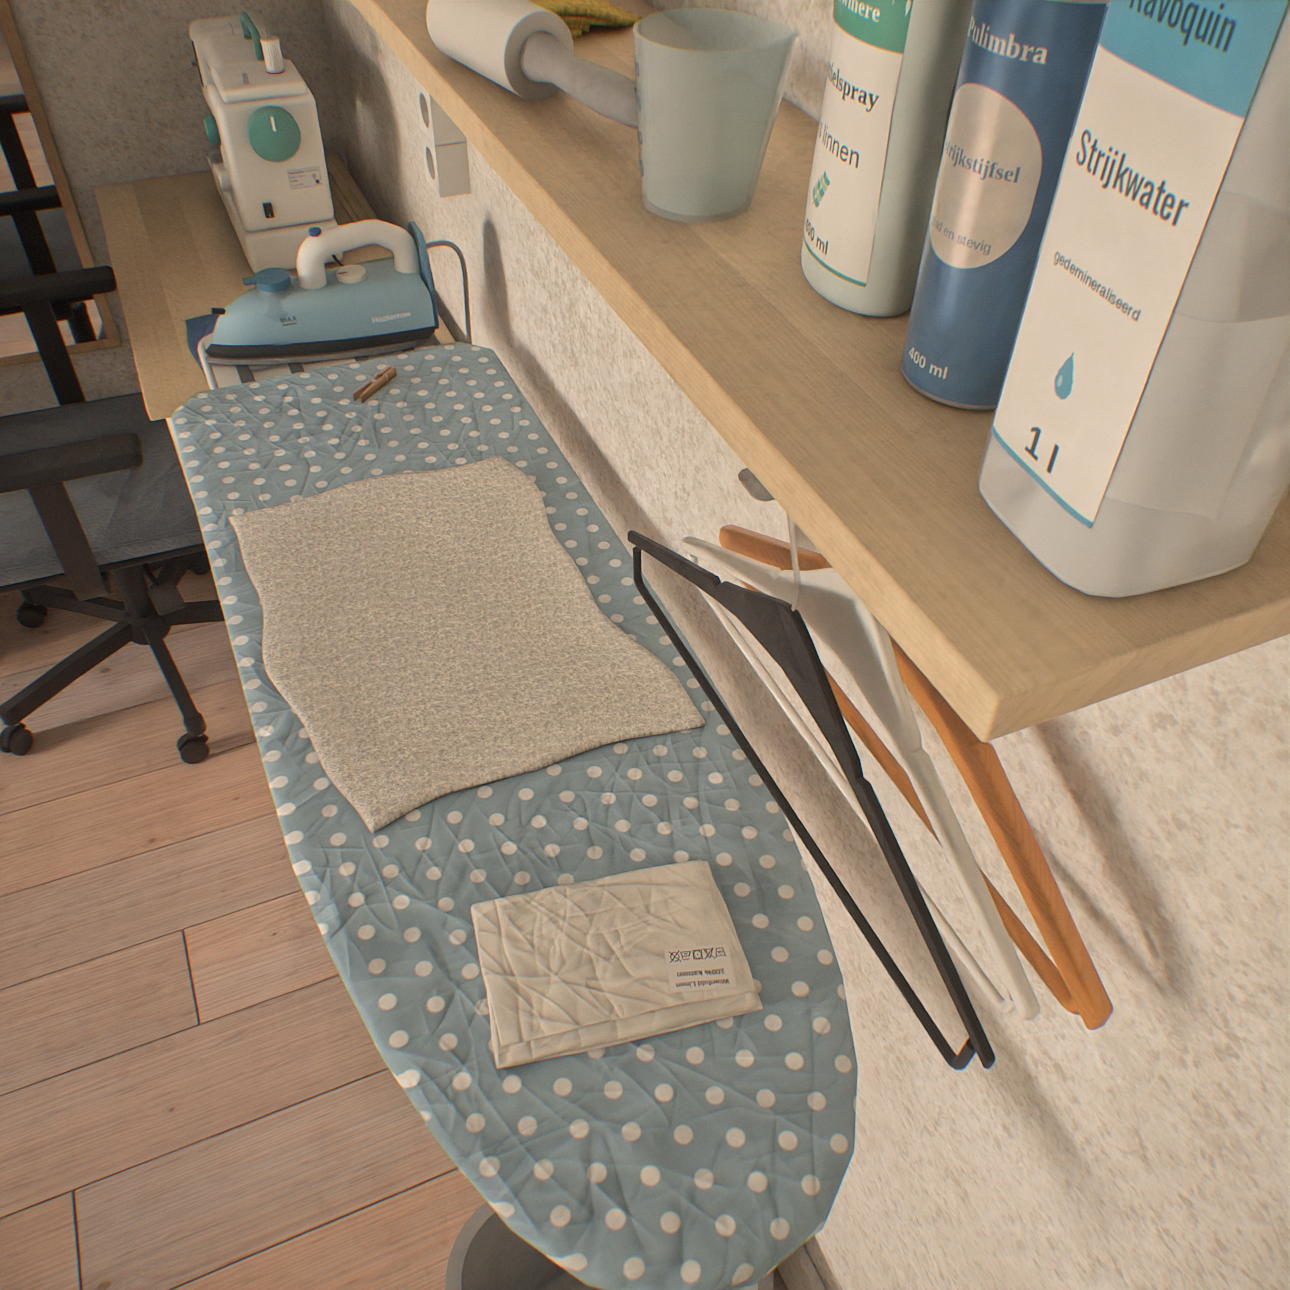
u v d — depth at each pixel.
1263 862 0.543
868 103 0.477
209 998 1.747
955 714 0.644
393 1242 1.505
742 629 1.053
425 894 0.858
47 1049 1.684
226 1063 1.674
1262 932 0.555
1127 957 0.658
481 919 0.828
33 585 1.803
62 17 1.931
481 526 1.169
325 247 1.365
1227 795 0.552
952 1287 1.018
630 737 0.969
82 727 2.133
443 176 1.471
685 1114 0.743
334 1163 1.576
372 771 0.935
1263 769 0.527
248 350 1.401
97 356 2.323
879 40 0.458
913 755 0.623
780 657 0.655
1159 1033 0.650
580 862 0.881
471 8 0.719
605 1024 0.774
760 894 0.864
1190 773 0.571
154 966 1.784
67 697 2.186
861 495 0.435
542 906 0.835
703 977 0.796
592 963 0.803
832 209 0.517
